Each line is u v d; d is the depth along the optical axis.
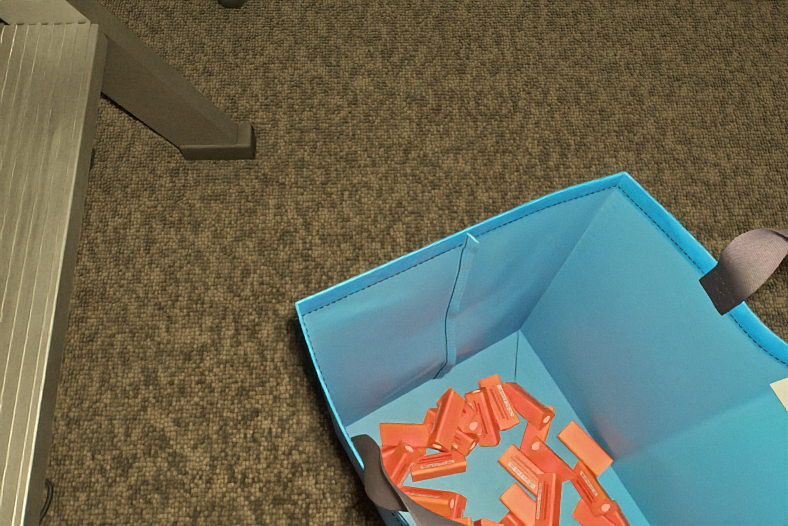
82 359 0.696
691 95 0.827
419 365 0.586
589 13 0.865
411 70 0.828
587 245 0.505
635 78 0.833
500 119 0.807
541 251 0.500
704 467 0.514
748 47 0.854
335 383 0.536
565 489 0.663
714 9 0.873
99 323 0.709
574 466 0.671
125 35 0.597
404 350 0.548
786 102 0.827
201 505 0.651
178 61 0.824
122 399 0.683
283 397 0.688
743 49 0.853
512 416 0.668
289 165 0.779
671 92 0.827
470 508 0.655
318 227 0.753
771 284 0.744
